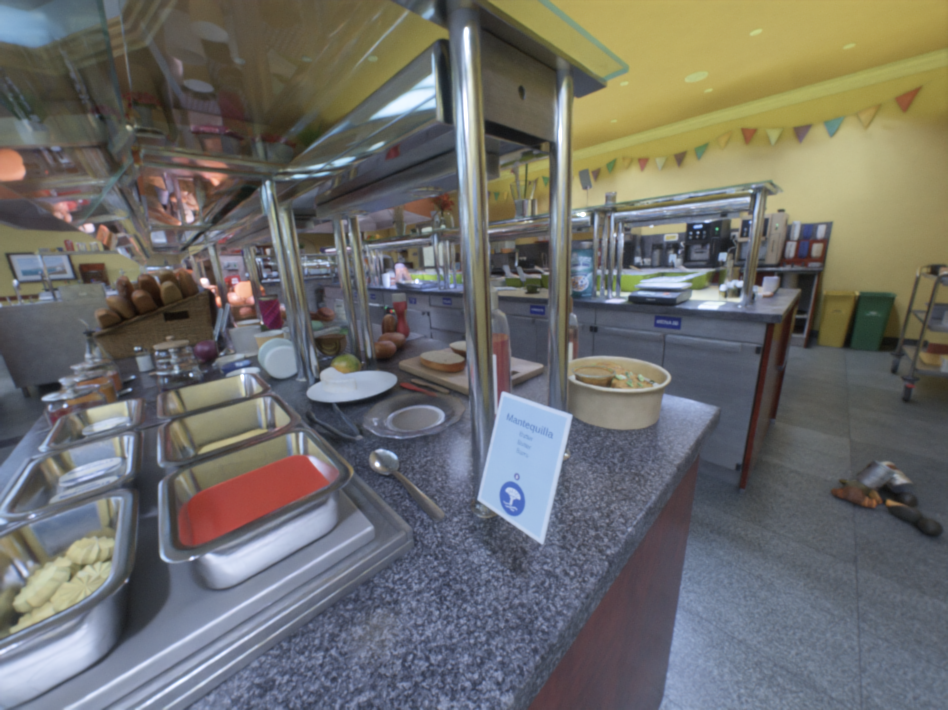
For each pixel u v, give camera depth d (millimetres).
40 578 273
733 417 1564
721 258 4193
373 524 394
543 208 6592
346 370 909
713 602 1129
